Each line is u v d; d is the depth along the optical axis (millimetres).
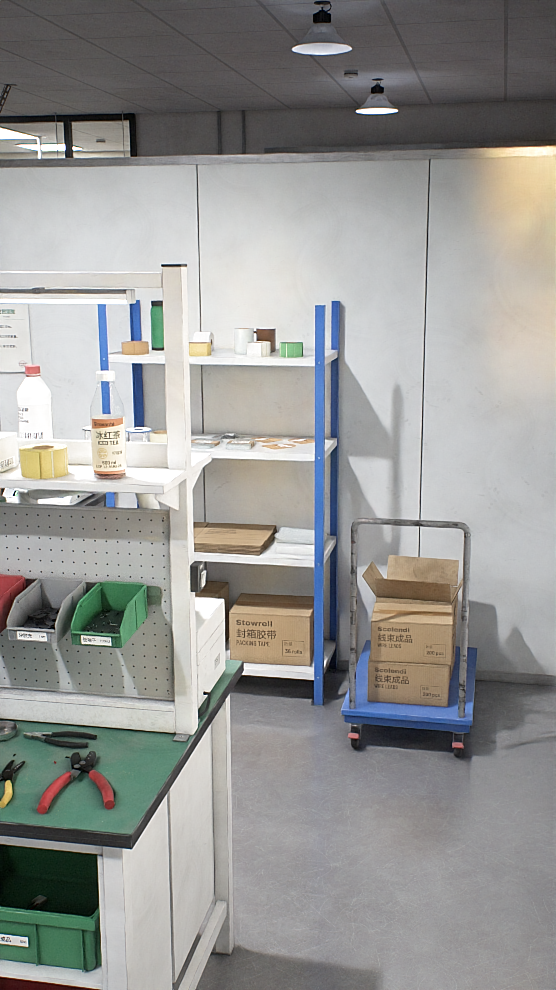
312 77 7617
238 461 4591
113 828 1897
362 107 7685
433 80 7787
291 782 3703
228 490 4629
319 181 4261
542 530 4392
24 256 4579
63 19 5763
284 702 4363
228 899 2759
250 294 4418
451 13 5652
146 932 2212
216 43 6399
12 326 4651
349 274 4318
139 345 4178
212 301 4457
